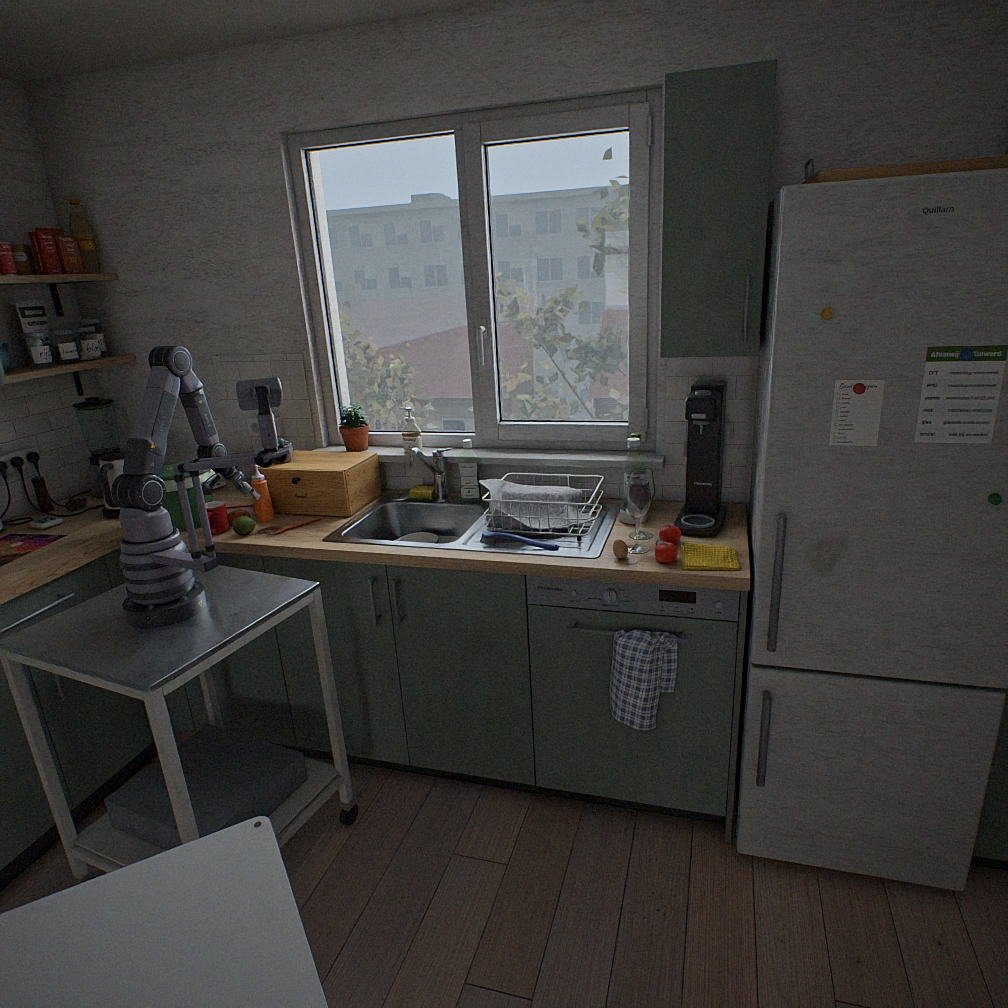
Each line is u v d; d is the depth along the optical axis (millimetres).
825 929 1855
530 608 2066
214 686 2417
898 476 1588
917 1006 1653
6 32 2099
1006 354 1450
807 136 1970
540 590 2036
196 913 976
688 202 1797
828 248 1479
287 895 997
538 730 2205
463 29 2128
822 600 1733
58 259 2563
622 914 1931
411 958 1839
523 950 1845
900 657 1725
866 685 1774
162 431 1810
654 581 1882
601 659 2055
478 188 2293
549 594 2032
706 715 2017
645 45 2008
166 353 1810
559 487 2290
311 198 2517
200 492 1680
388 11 2109
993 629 1640
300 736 2515
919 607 1672
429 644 2215
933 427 1534
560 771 2234
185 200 2579
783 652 1808
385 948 1871
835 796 1903
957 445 1533
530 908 1965
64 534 2421
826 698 1816
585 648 2058
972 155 1879
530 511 2243
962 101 1847
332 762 2607
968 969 1731
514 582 2052
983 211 1382
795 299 1529
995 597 1615
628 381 2364
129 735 2500
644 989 1728
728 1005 1679
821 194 1450
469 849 2179
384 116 2279
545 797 2376
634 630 1941
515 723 2222
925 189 1397
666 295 1887
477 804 2362
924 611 1672
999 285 1415
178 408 2901
